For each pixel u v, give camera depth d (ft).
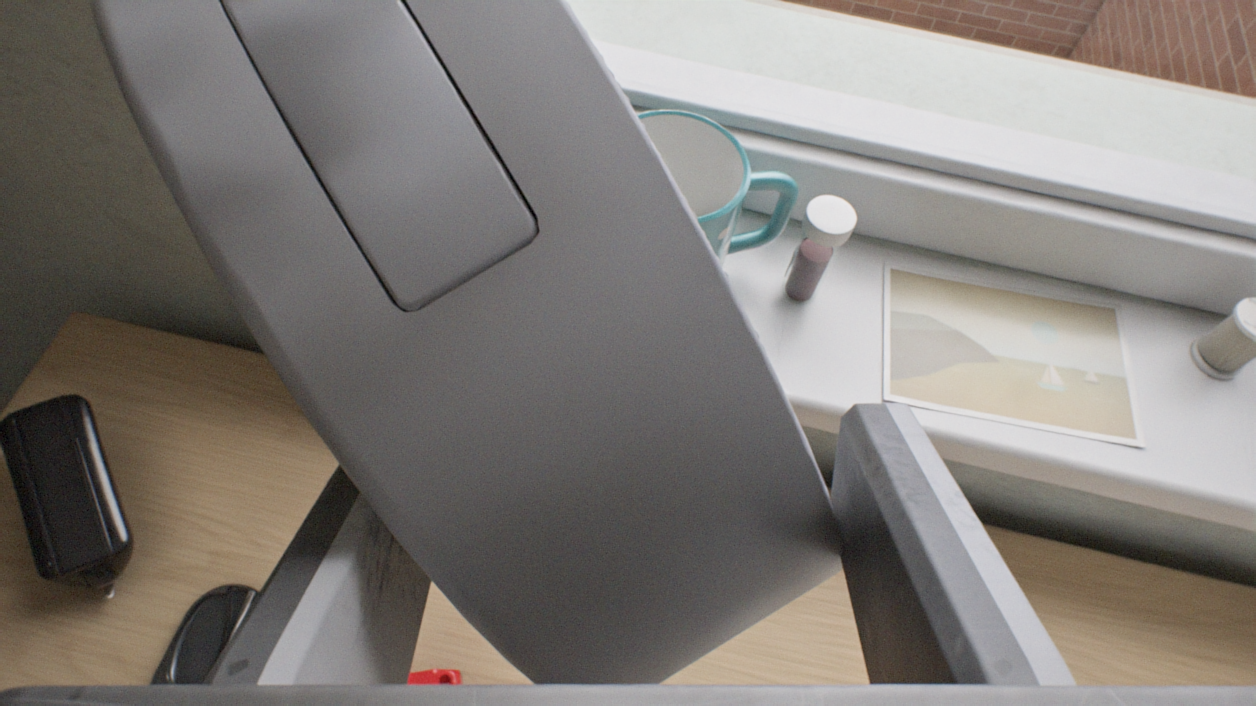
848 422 0.389
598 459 0.305
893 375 1.701
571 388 0.294
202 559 1.771
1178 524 1.950
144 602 1.719
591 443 0.302
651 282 0.291
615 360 0.295
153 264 1.980
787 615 1.807
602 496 0.311
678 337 0.297
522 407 0.293
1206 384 1.756
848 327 1.759
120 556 1.659
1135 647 1.832
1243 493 1.633
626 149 0.284
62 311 2.285
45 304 2.272
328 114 0.283
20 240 2.021
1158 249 1.735
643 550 0.329
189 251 1.899
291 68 0.286
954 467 1.956
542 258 0.284
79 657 1.658
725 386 0.307
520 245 0.284
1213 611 1.887
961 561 0.290
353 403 0.283
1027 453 1.644
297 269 0.279
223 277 0.281
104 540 1.633
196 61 0.291
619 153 0.284
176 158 0.283
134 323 2.252
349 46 0.286
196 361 2.005
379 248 0.280
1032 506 2.026
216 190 0.281
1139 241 1.728
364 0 0.290
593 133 0.283
